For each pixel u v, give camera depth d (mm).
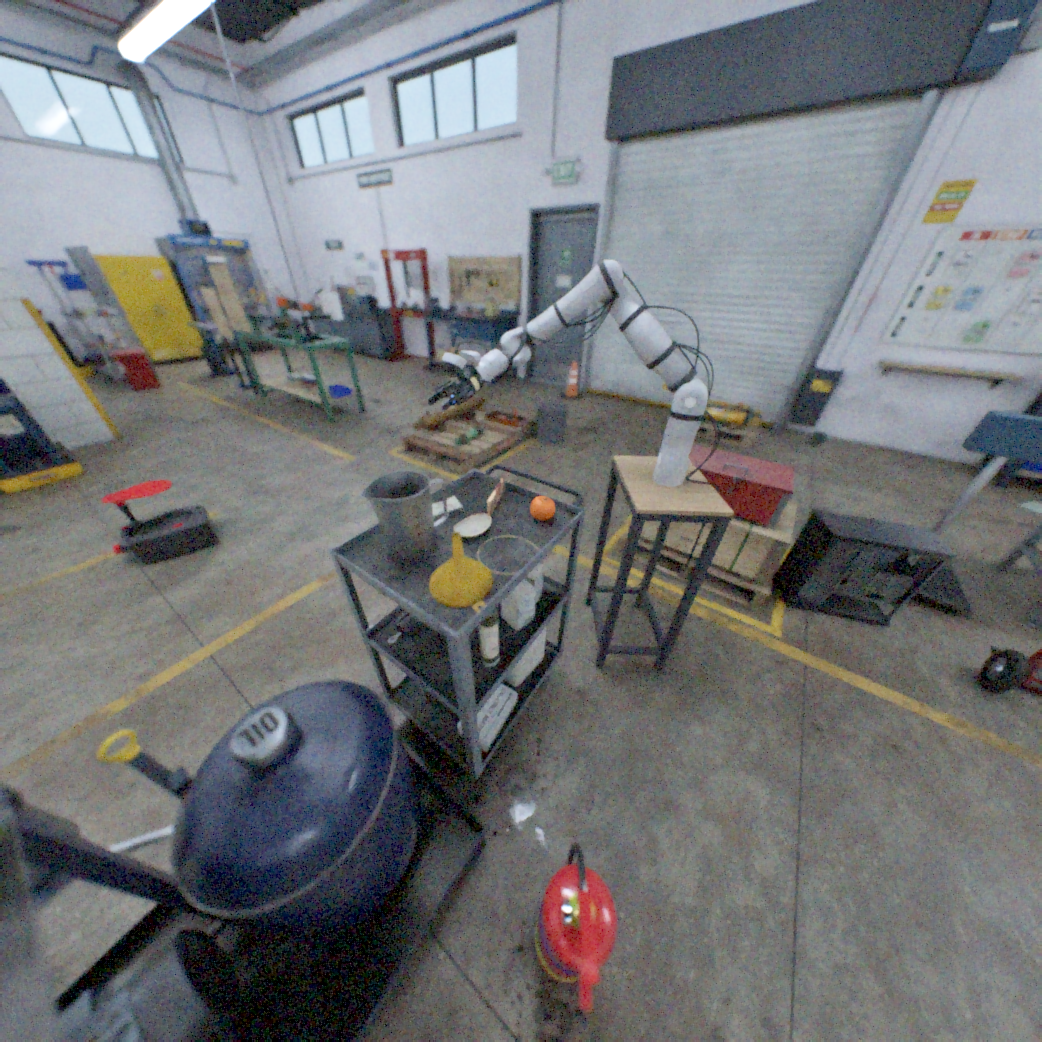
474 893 1007
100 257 5236
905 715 1438
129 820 1126
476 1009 849
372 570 879
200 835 592
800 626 1794
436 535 998
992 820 1163
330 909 691
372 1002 800
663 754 1306
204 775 659
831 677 1569
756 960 917
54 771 1231
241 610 1818
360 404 4277
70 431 3291
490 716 1209
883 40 2549
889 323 3287
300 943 868
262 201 6806
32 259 5047
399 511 816
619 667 1591
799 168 3149
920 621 1833
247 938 873
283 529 2383
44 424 3157
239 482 2887
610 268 948
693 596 1299
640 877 1040
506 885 1021
